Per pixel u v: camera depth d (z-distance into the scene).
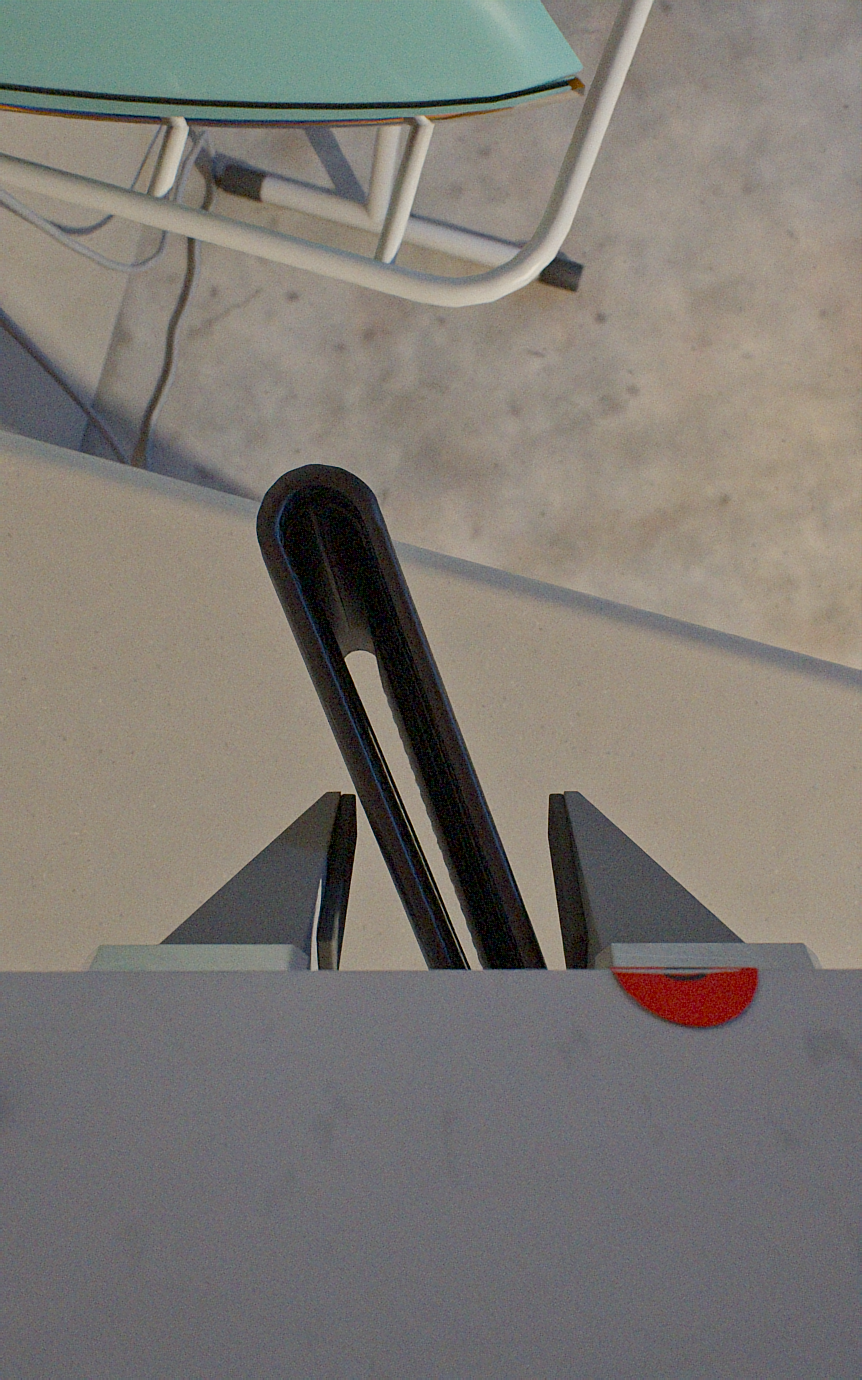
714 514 1.210
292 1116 0.081
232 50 0.287
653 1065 0.085
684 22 1.220
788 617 1.210
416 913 0.136
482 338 1.205
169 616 0.295
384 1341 0.065
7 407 0.985
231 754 0.294
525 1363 0.064
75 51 0.289
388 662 0.176
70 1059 0.086
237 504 0.298
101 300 1.136
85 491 0.295
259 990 0.093
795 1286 0.068
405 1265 0.070
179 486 0.298
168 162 0.317
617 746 0.298
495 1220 0.073
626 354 1.210
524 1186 0.075
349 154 1.205
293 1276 0.069
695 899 0.129
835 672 0.302
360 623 0.213
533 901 0.296
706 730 0.299
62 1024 0.089
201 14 0.275
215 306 1.197
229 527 0.296
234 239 0.317
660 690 0.298
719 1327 0.066
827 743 0.300
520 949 0.136
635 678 0.298
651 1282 0.069
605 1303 0.067
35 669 0.293
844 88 1.224
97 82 0.300
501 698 0.297
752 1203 0.074
